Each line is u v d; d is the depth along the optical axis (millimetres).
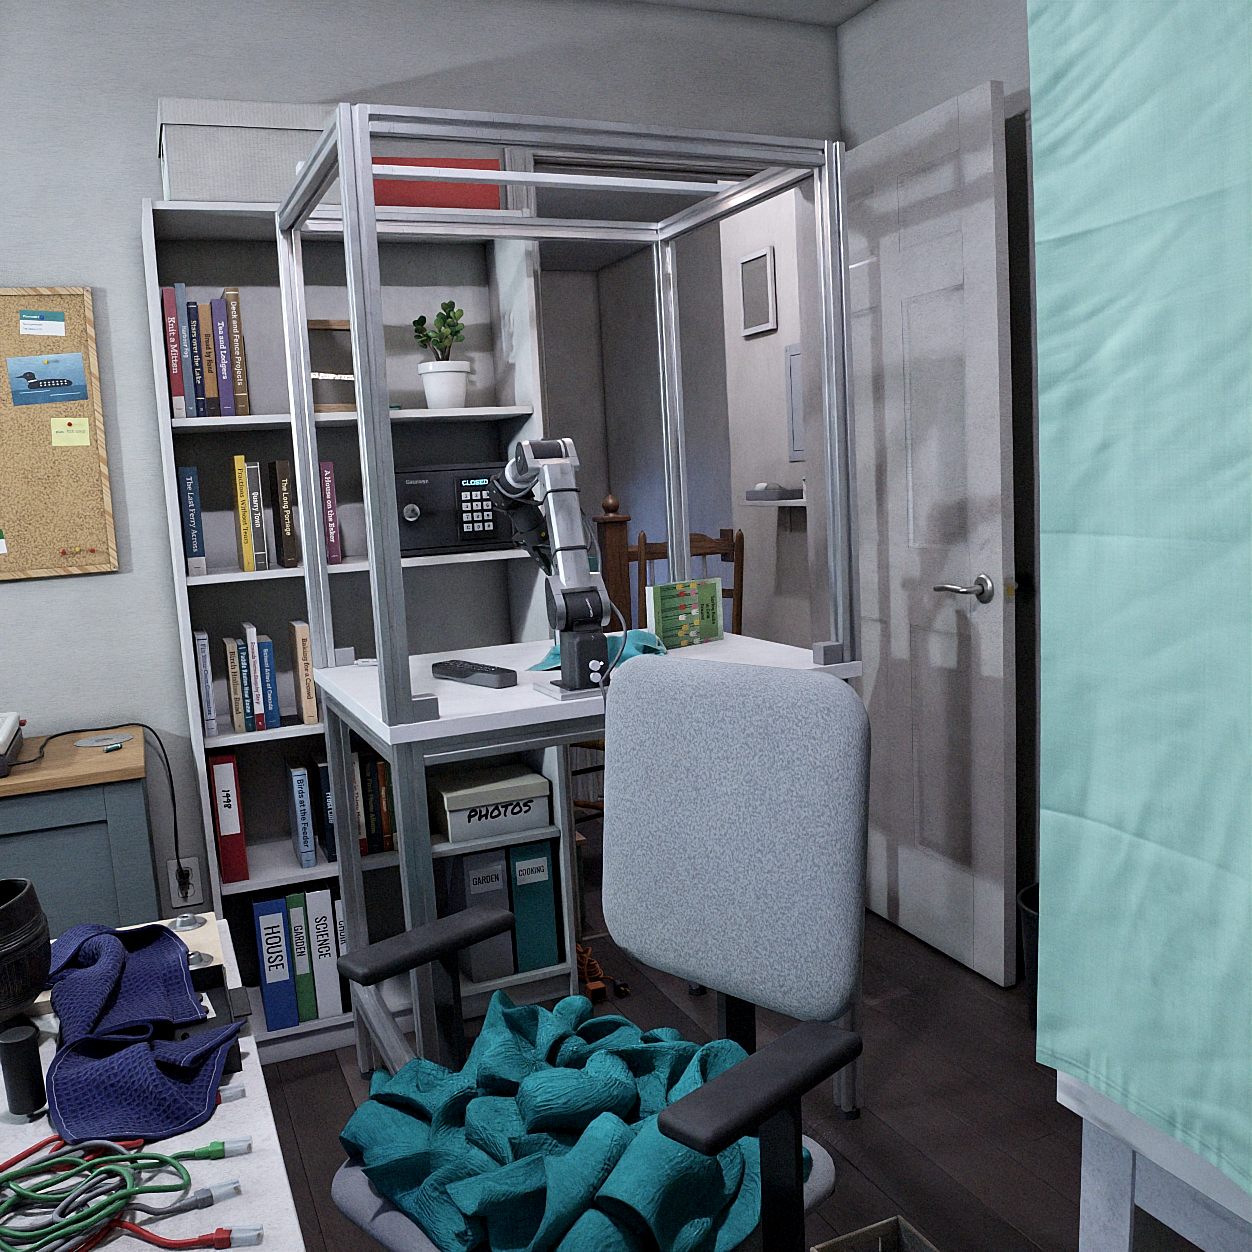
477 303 2780
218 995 1232
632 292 6359
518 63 2781
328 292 2639
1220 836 497
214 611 2611
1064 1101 623
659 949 1501
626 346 6509
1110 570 549
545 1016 1453
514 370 2666
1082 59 525
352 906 2350
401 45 2666
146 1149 941
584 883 3525
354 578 2730
